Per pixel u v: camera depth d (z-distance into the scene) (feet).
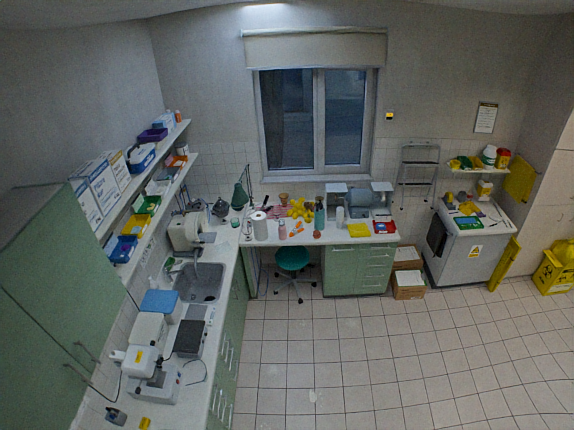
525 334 8.050
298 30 6.675
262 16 6.616
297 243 8.367
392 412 6.885
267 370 8.238
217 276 8.044
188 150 8.577
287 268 9.499
